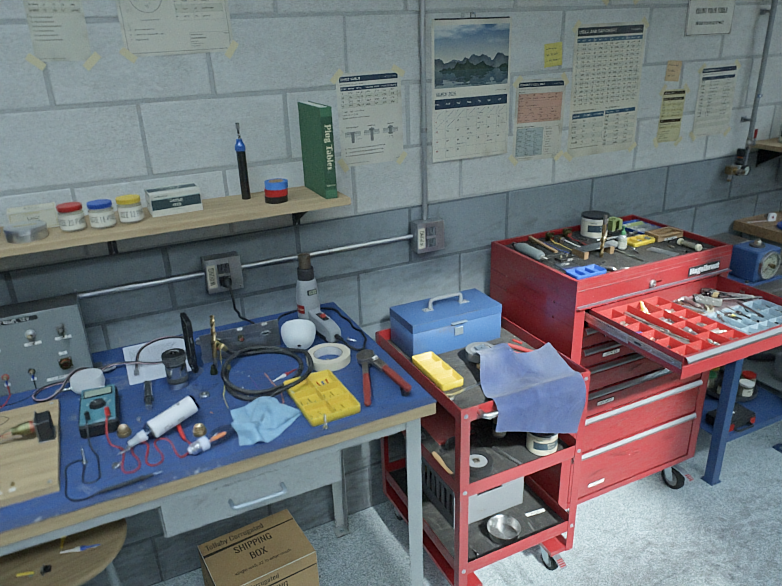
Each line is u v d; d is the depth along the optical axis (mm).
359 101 1945
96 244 1755
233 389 1601
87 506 1242
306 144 1851
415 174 2116
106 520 1306
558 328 2050
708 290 2155
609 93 2354
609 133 2418
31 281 1716
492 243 2301
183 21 1663
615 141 2445
